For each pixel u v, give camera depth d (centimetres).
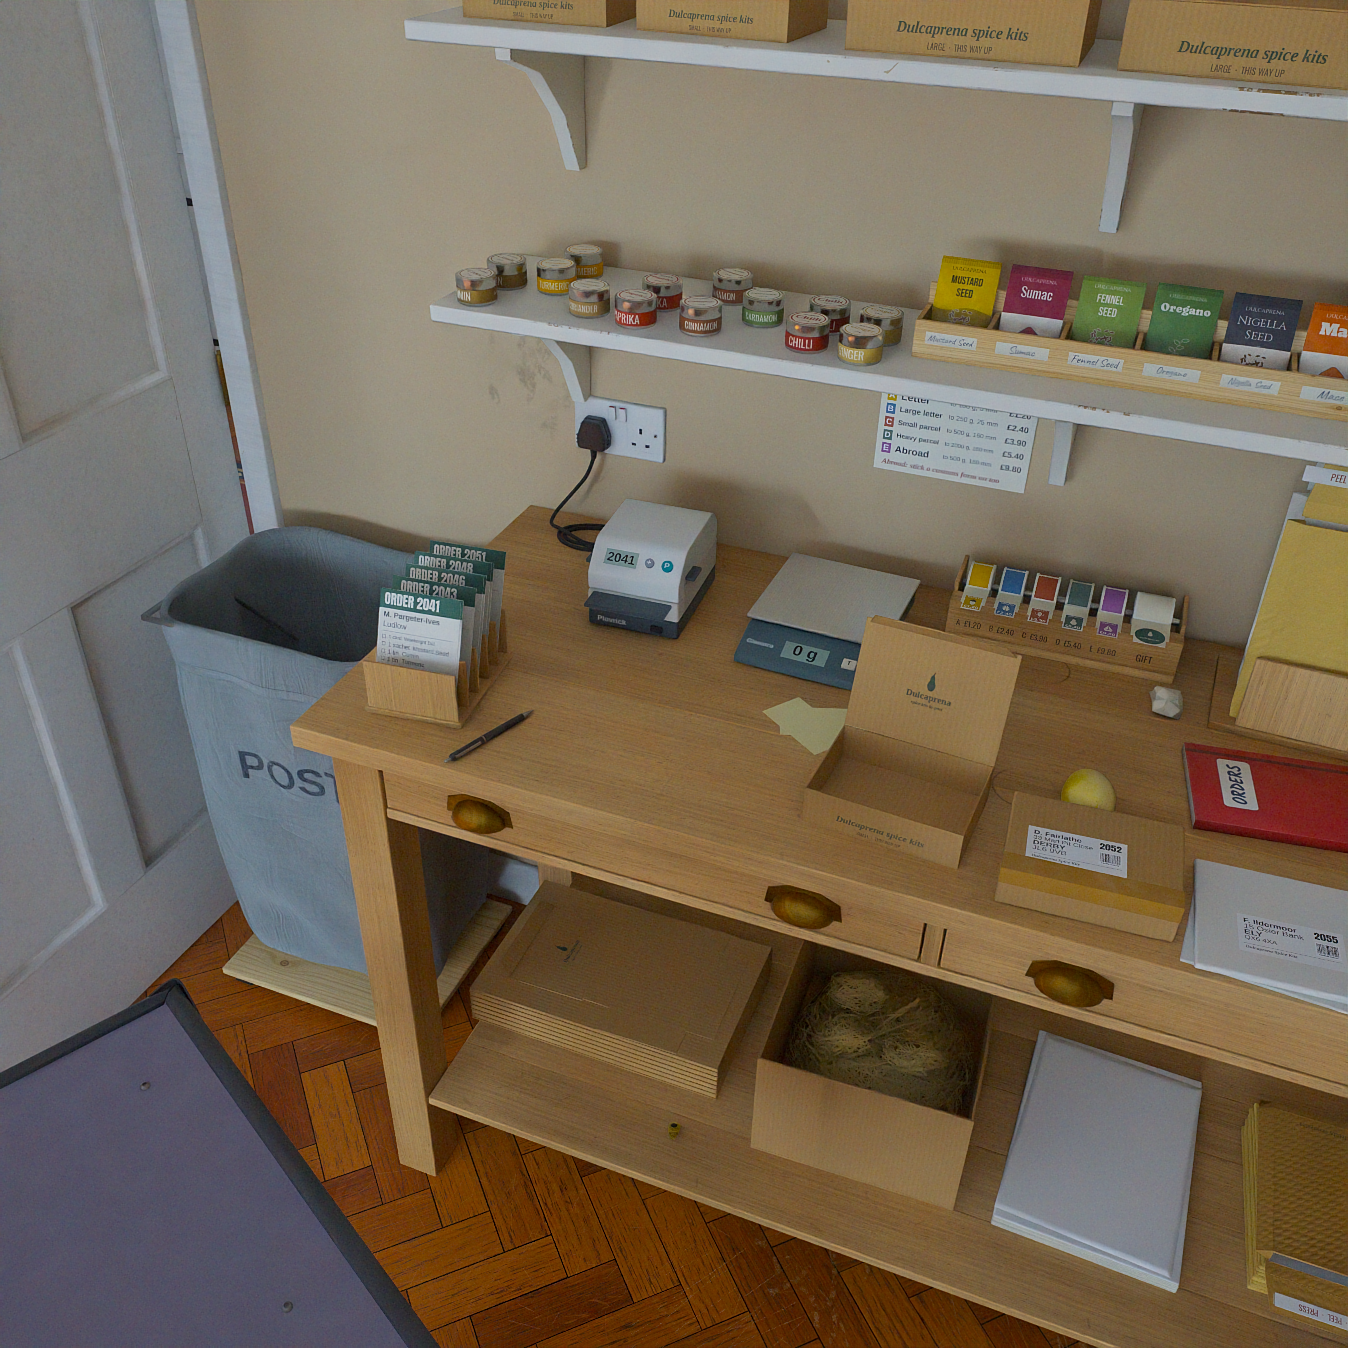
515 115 173.8
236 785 209.2
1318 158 142.2
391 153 183.6
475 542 215.5
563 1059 202.2
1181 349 145.5
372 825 165.6
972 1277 173.5
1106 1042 206.9
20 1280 82.1
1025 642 171.8
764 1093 181.8
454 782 151.0
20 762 197.9
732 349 153.7
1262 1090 199.7
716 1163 187.2
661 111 166.3
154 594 215.9
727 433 187.2
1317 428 137.2
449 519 215.0
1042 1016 211.1
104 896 220.9
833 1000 202.3
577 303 160.9
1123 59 125.9
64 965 215.9
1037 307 149.4
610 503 201.3
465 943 243.1
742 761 152.5
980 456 174.4
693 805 145.7
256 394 214.4
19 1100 93.4
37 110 173.4
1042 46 127.6
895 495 182.5
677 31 141.1
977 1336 187.1
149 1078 95.2
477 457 206.1
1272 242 148.2
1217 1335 167.5
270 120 188.0
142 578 212.5
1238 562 169.3
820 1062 189.6
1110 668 169.4
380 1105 218.1
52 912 211.8
